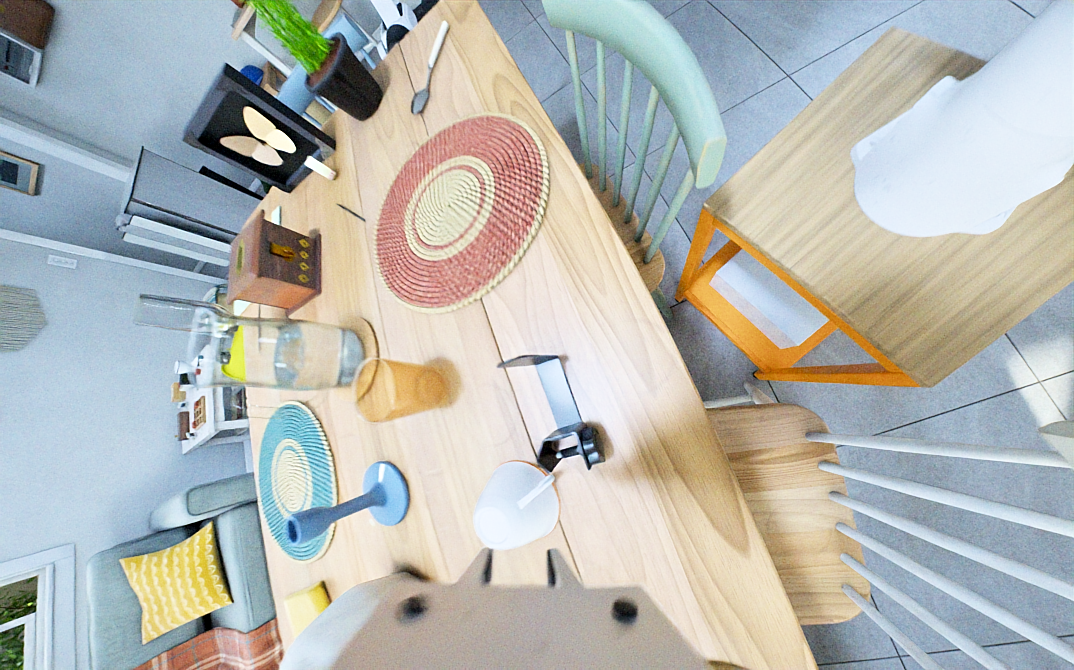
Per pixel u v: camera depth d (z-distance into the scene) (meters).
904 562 0.291
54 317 1.381
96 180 1.967
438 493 0.349
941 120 0.218
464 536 0.328
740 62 0.908
